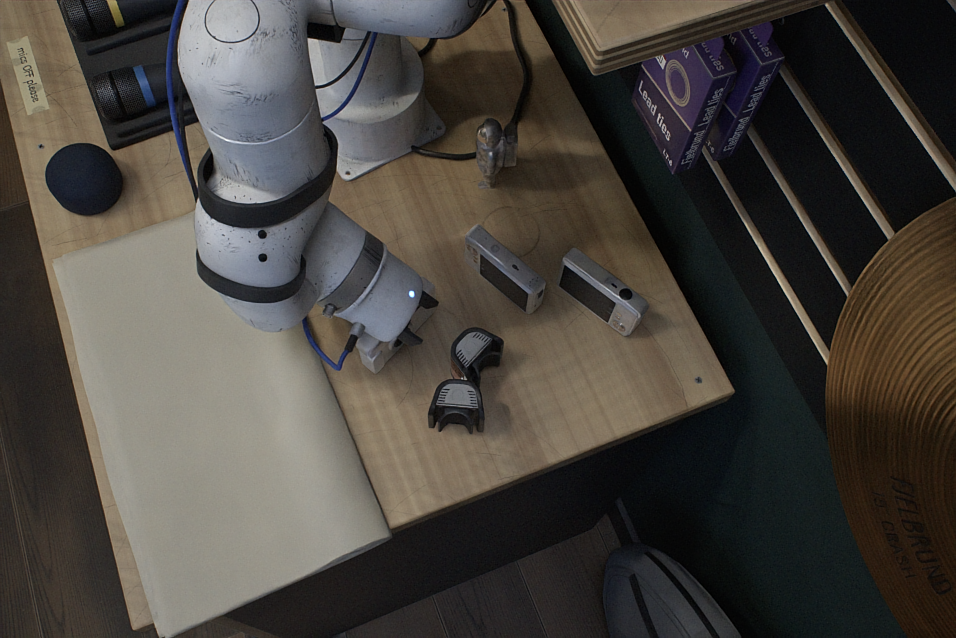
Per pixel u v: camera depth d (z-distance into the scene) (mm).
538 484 992
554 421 862
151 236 919
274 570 794
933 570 568
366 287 754
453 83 1017
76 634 1518
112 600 1542
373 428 854
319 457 815
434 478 836
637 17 344
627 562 1211
